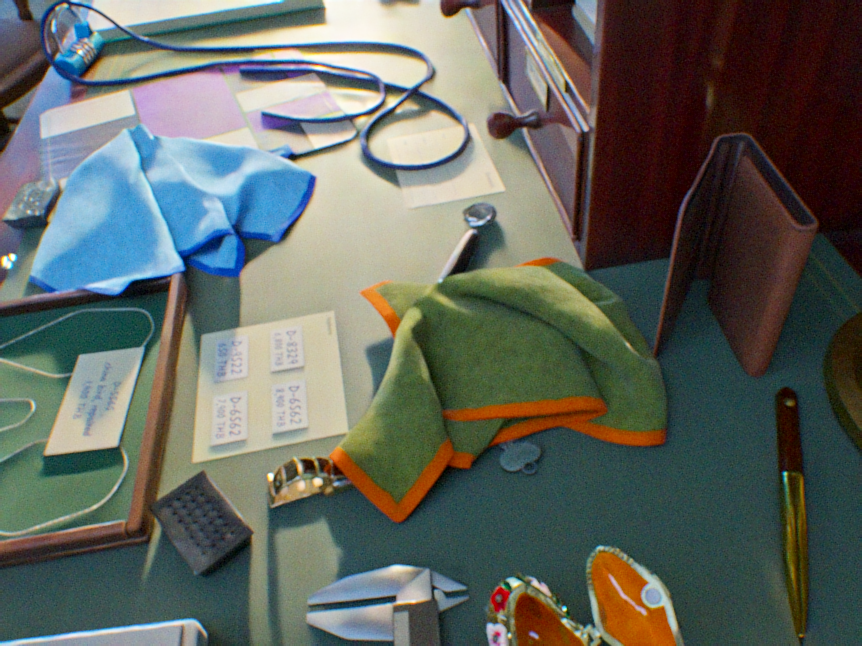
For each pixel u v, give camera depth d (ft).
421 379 1.247
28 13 5.755
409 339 1.300
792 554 1.034
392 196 1.821
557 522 1.139
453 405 1.285
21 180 2.046
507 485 1.195
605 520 1.134
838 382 1.237
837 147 1.413
